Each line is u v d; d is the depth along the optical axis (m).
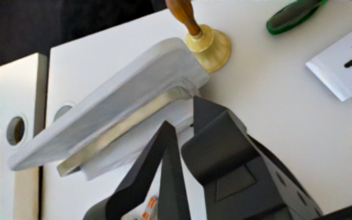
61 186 0.404
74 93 0.432
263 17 0.300
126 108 0.215
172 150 0.121
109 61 0.407
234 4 0.321
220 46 0.295
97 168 0.232
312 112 0.256
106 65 0.409
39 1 1.830
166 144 0.120
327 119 0.249
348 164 0.234
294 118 0.263
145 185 0.092
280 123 0.268
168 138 0.125
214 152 0.051
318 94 0.257
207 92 0.315
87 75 0.425
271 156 0.079
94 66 0.421
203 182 0.053
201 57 0.292
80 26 0.803
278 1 0.295
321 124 0.250
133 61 0.153
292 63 0.274
